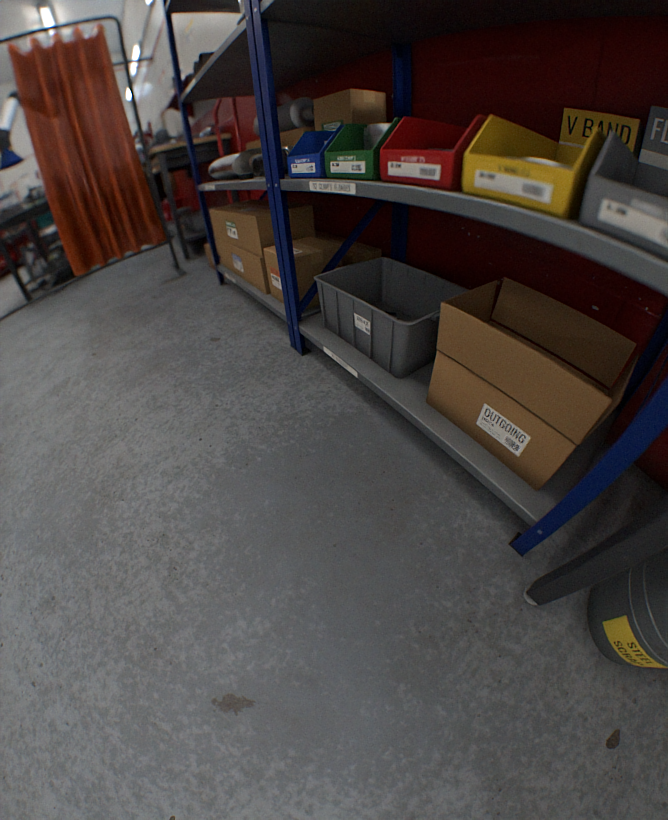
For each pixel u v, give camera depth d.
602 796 0.159
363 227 0.913
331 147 0.504
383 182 0.444
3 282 4.113
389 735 0.322
